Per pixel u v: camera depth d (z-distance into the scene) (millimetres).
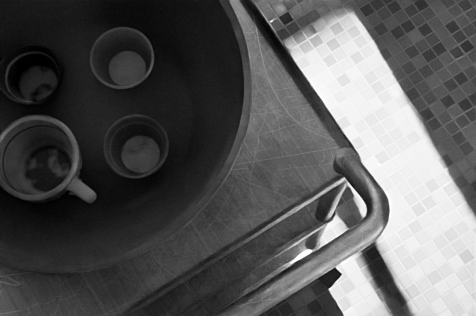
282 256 1519
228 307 807
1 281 872
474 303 1659
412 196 1708
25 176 877
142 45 892
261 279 1511
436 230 1692
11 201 872
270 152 894
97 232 852
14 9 892
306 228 1202
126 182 889
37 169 881
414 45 1778
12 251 792
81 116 906
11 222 845
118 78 906
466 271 1673
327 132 897
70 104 909
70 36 925
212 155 842
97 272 871
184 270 869
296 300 1669
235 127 800
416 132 1737
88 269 751
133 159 886
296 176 888
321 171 888
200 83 887
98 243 830
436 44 1777
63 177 879
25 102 867
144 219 848
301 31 1791
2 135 832
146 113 904
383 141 1734
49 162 882
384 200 828
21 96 896
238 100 810
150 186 887
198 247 874
